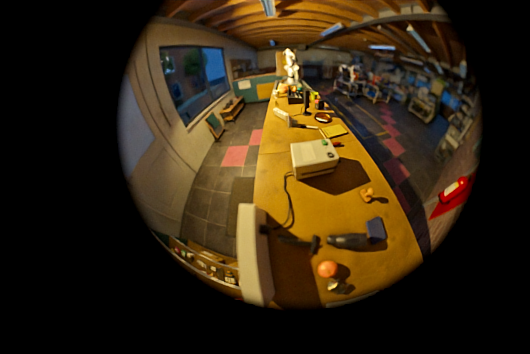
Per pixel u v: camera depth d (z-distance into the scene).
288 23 2.205
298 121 0.842
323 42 4.938
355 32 2.499
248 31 2.458
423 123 2.344
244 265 0.071
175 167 0.719
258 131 2.238
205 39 1.234
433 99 1.806
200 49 1.220
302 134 0.706
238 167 1.435
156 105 0.462
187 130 1.127
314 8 1.306
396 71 4.983
